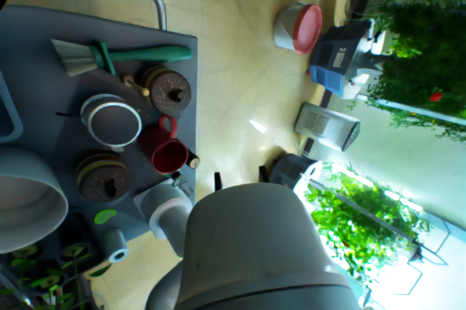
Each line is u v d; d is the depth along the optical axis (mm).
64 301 1004
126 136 332
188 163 517
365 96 1615
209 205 97
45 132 320
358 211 1924
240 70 1504
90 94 334
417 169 2170
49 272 356
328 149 2900
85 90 327
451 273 2194
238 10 1255
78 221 425
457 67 1220
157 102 344
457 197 1993
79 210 387
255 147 2175
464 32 1082
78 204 411
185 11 1053
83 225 436
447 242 2149
